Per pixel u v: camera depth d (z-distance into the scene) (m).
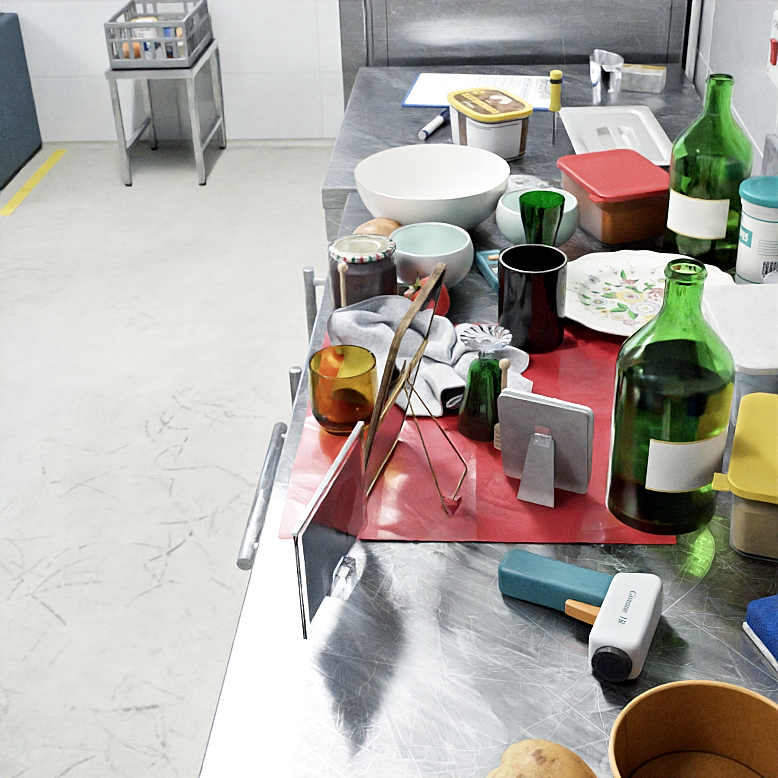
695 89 2.538
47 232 4.050
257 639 1.031
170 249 3.888
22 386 3.138
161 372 3.179
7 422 2.982
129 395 3.079
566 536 1.139
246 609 1.065
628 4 2.531
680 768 0.877
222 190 4.338
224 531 2.564
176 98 4.691
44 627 2.314
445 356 1.412
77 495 2.697
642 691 0.962
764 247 1.535
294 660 1.007
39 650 2.257
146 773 1.989
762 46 1.942
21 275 3.751
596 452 1.263
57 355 3.281
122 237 3.989
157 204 4.239
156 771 1.992
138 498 2.680
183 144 4.781
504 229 1.678
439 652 1.010
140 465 2.795
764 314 1.333
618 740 0.837
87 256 3.862
